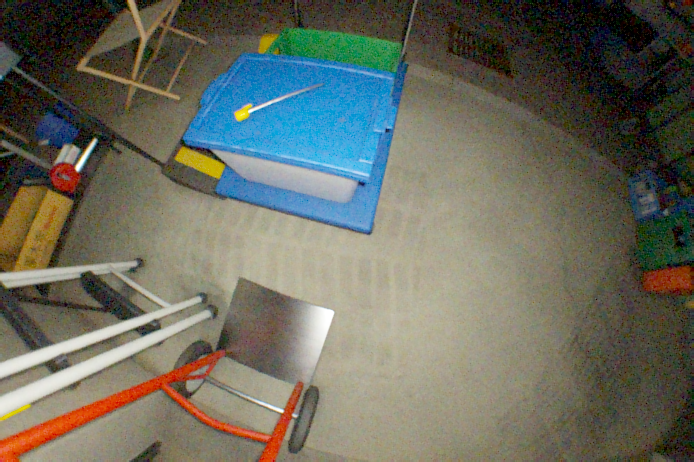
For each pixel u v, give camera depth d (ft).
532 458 1.778
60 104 2.185
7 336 0.948
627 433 1.756
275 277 2.388
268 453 0.895
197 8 4.098
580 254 2.628
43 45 4.188
